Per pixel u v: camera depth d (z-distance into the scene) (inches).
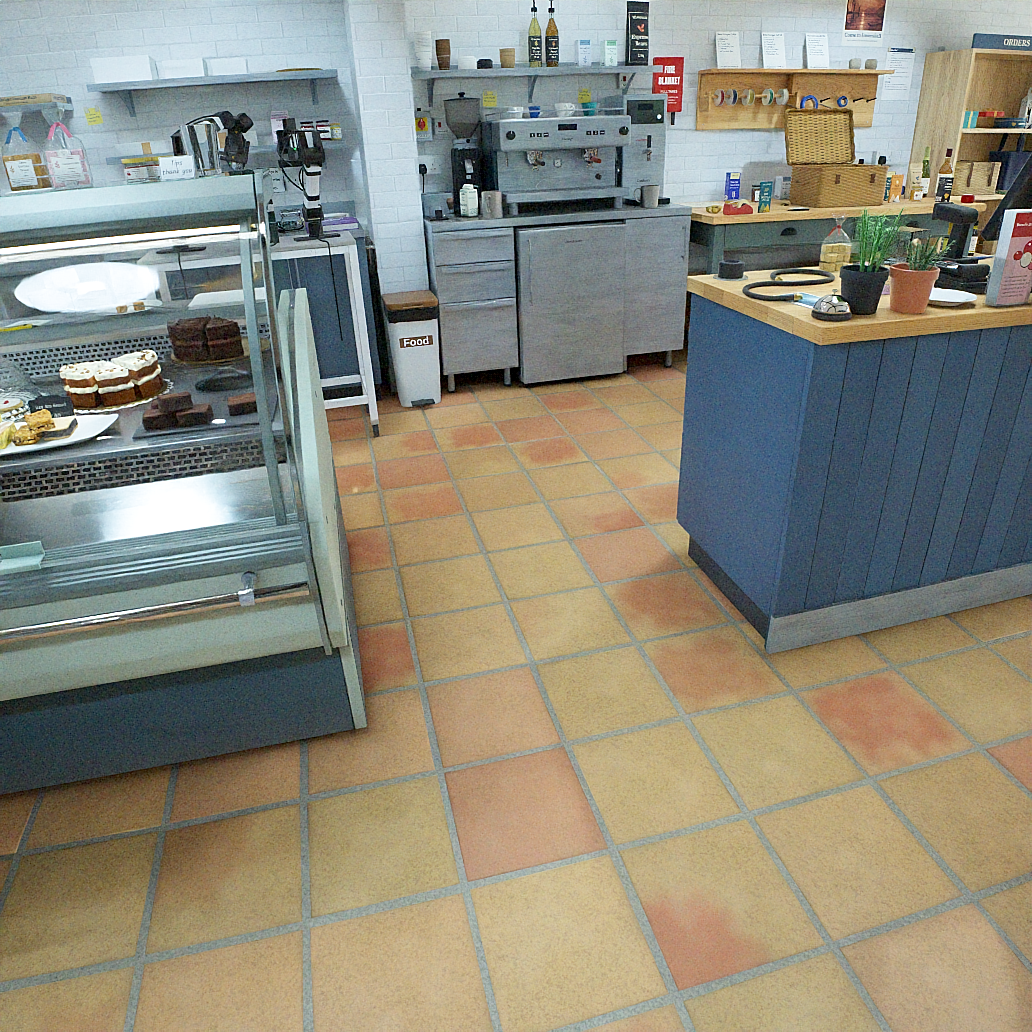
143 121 141.01
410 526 106.16
